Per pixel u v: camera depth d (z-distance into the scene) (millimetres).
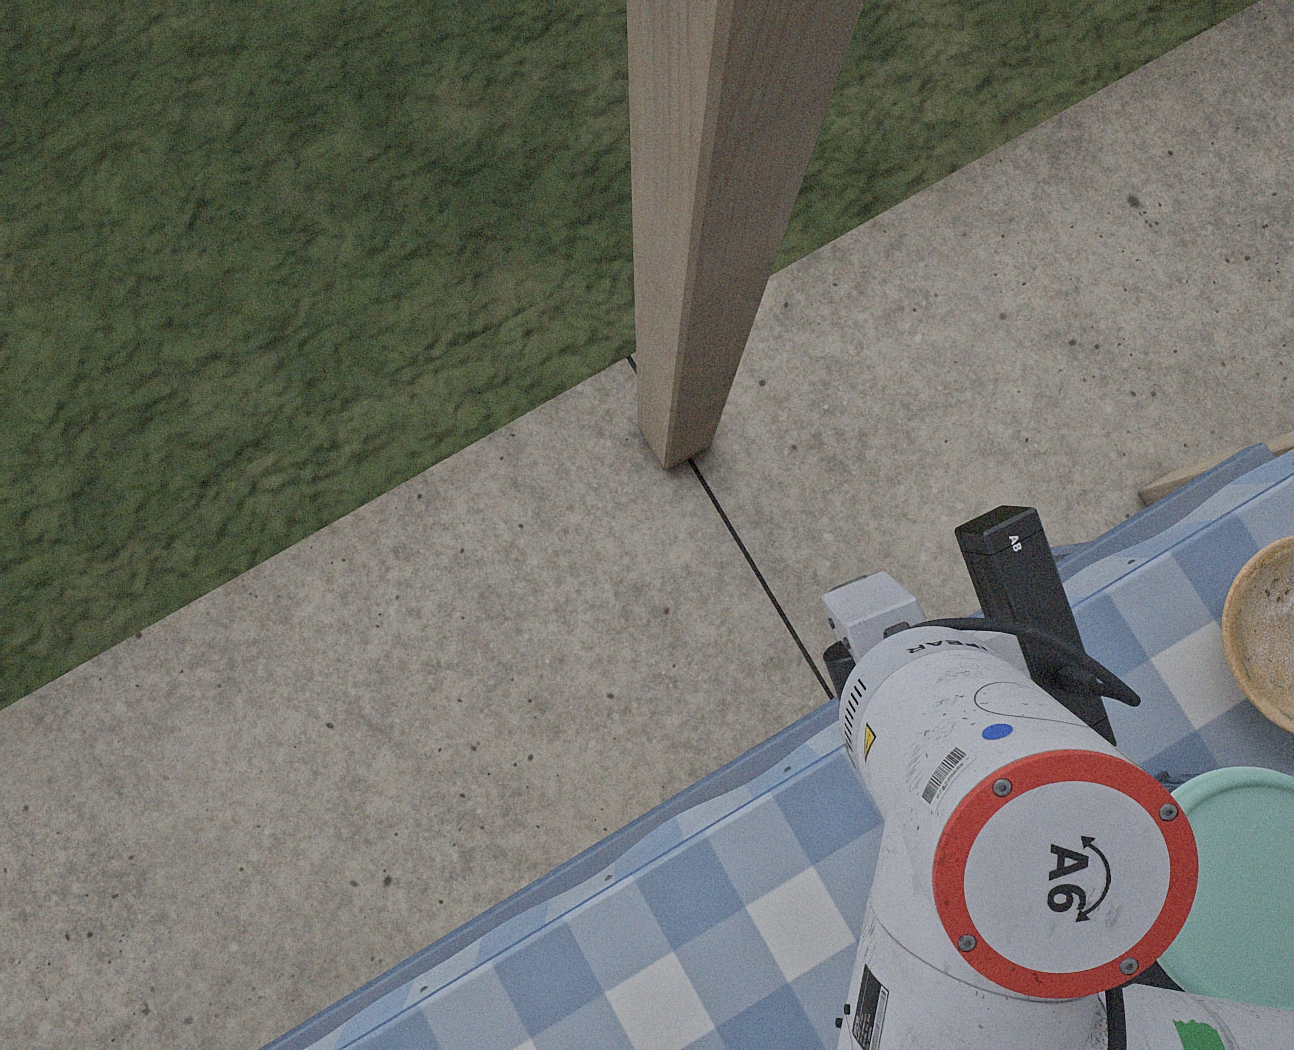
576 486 1499
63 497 1534
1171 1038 322
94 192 1604
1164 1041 321
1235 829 619
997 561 425
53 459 1542
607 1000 688
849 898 697
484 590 1478
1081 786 279
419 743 1448
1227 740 710
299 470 1506
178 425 1548
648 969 691
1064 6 1636
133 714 1457
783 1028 685
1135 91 1582
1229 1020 333
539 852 1425
